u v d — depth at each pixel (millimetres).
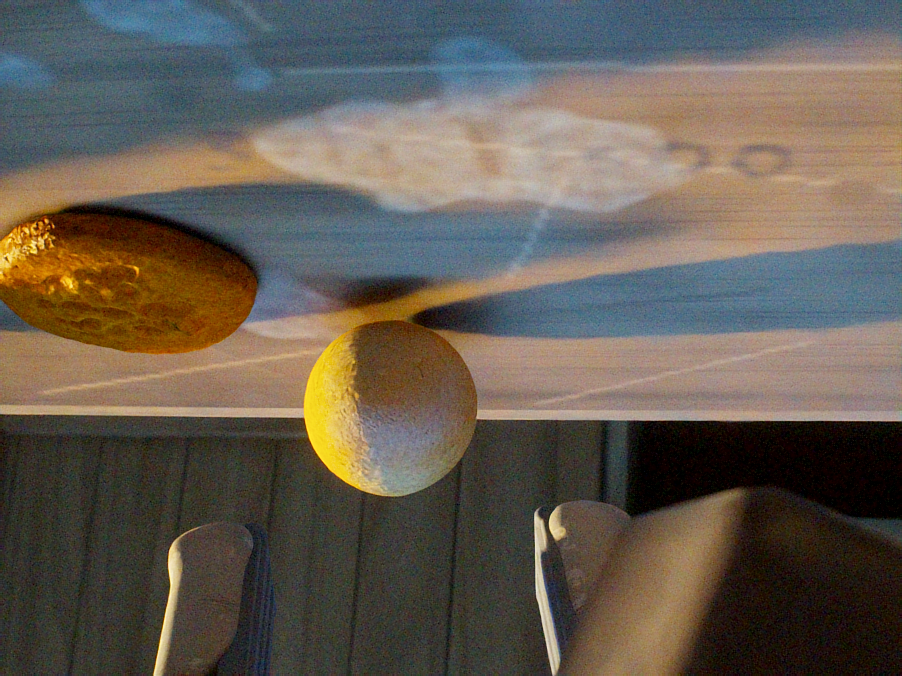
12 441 2450
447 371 271
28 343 303
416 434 267
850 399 302
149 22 209
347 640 2259
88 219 253
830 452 2180
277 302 281
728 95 216
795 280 261
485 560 2255
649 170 234
